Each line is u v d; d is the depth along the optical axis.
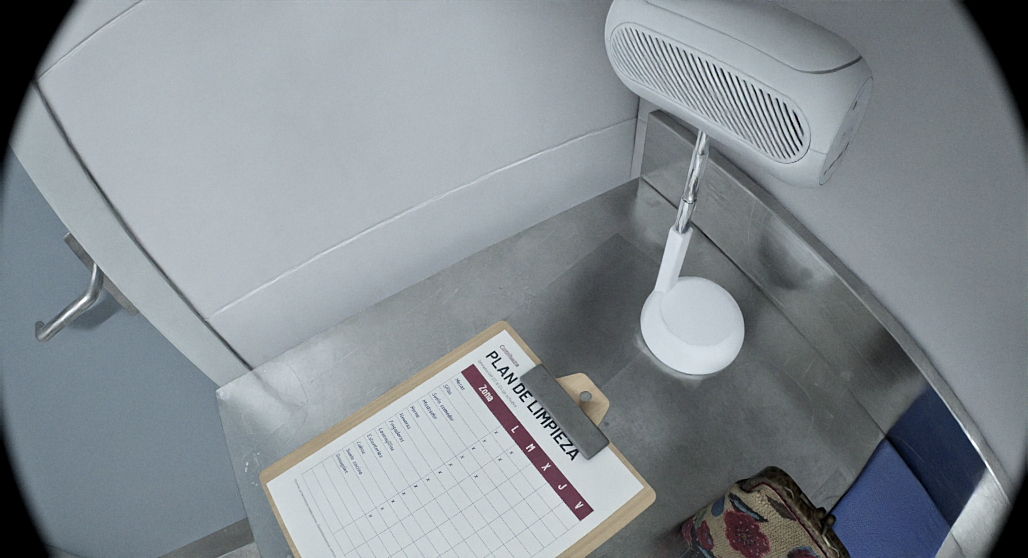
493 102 0.449
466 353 0.460
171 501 0.773
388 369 0.458
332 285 0.507
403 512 0.373
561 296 0.495
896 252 0.316
